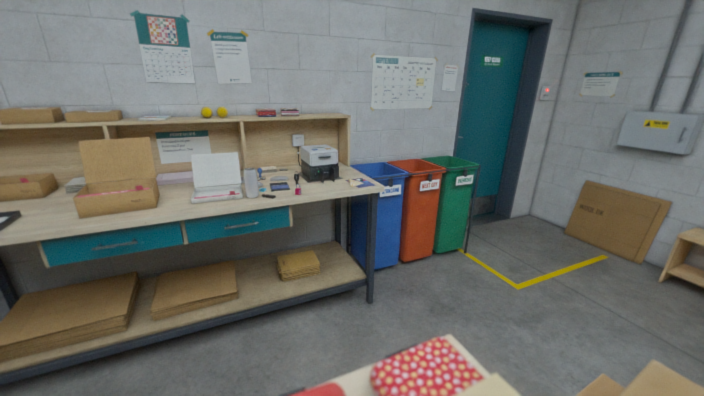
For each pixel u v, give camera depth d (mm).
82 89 1698
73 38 1617
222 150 2083
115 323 1634
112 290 1821
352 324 2005
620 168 2870
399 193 2304
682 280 2515
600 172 3024
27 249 1830
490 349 1828
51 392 1541
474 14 2554
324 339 1884
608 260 2794
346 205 2653
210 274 2042
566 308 2177
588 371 1695
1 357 1470
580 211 3169
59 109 1641
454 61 2630
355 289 2350
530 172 3537
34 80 1608
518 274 2566
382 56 2349
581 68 3056
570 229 3245
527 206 3725
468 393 534
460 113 2832
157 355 1758
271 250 2497
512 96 3296
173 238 1491
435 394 541
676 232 2572
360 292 2317
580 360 1763
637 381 937
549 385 1612
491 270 2614
